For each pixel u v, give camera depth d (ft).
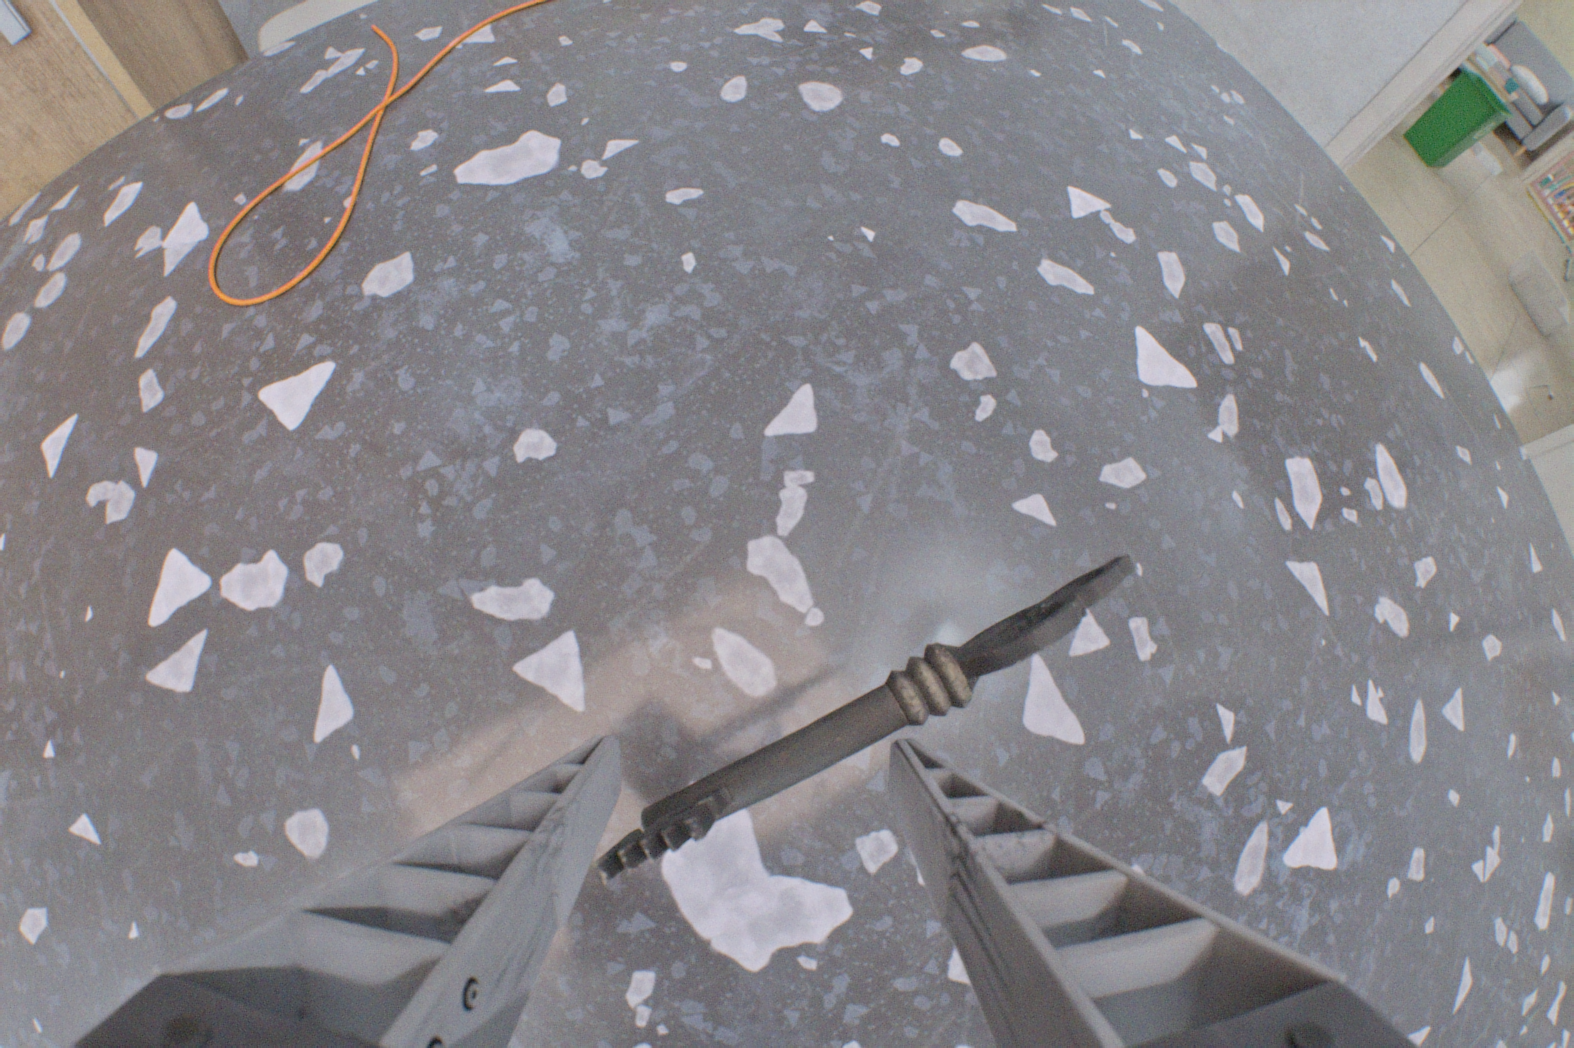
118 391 0.753
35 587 0.642
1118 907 0.218
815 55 1.137
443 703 0.713
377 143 0.949
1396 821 0.818
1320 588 0.927
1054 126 1.171
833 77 1.119
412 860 0.226
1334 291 1.183
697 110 1.044
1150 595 0.875
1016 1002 0.184
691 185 0.984
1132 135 1.213
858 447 0.880
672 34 1.112
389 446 0.795
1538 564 1.079
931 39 1.214
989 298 0.991
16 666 0.601
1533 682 0.965
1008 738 0.789
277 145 0.929
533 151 0.974
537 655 0.747
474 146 0.965
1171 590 0.882
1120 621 0.856
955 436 0.905
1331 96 3.426
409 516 0.772
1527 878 0.814
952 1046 0.660
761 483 0.847
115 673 0.639
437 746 0.697
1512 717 0.925
